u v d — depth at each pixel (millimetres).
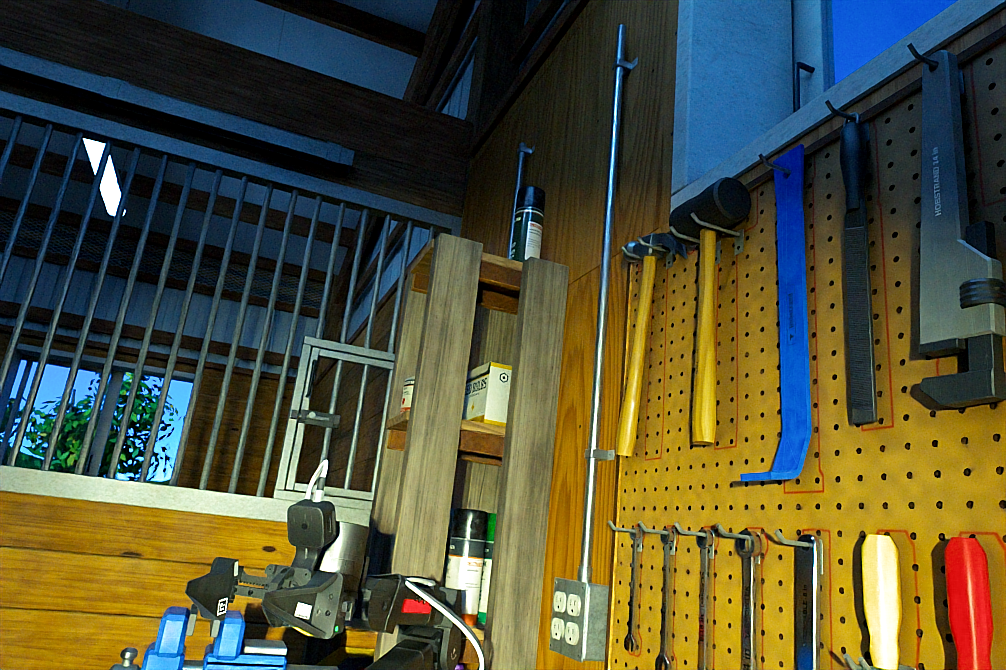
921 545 578
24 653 1623
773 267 814
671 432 935
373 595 828
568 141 1567
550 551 1244
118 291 5421
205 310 5631
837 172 751
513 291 1535
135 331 5328
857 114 719
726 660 756
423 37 4109
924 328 586
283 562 1876
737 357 841
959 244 572
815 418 710
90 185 5085
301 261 5836
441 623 1049
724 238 914
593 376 1162
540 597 1231
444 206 2302
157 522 1786
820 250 751
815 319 737
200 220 5408
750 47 1195
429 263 1431
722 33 1177
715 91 1139
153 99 1952
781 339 761
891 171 684
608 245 1224
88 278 5363
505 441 1305
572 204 1472
